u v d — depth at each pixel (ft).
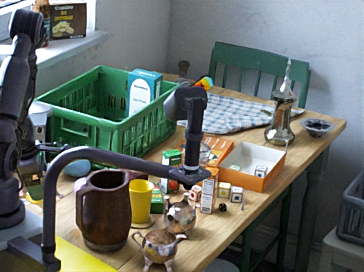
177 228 7.830
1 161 6.323
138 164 5.619
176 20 11.858
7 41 9.757
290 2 11.039
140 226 7.947
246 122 10.269
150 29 11.496
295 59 11.016
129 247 7.661
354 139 11.217
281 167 9.225
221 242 7.857
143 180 8.040
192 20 11.748
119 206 7.418
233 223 8.172
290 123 10.379
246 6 11.328
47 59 9.375
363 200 9.693
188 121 5.412
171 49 12.033
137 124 8.922
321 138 10.059
